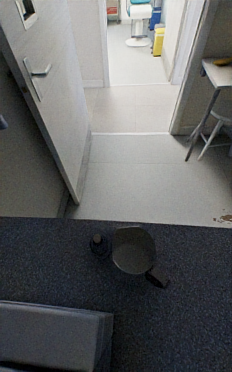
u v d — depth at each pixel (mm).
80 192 1546
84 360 116
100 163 1833
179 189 1577
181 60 2504
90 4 2149
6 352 121
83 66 2661
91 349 119
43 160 1126
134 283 351
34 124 1016
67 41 1240
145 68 3190
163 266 386
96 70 2687
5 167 790
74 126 1371
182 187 1589
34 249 424
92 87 2876
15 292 374
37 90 787
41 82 839
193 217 1408
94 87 2873
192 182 1617
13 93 839
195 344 314
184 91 1644
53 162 1274
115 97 2651
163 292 359
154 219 1412
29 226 461
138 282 349
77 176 1449
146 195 1556
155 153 1877
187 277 372
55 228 453
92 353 118
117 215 1451
